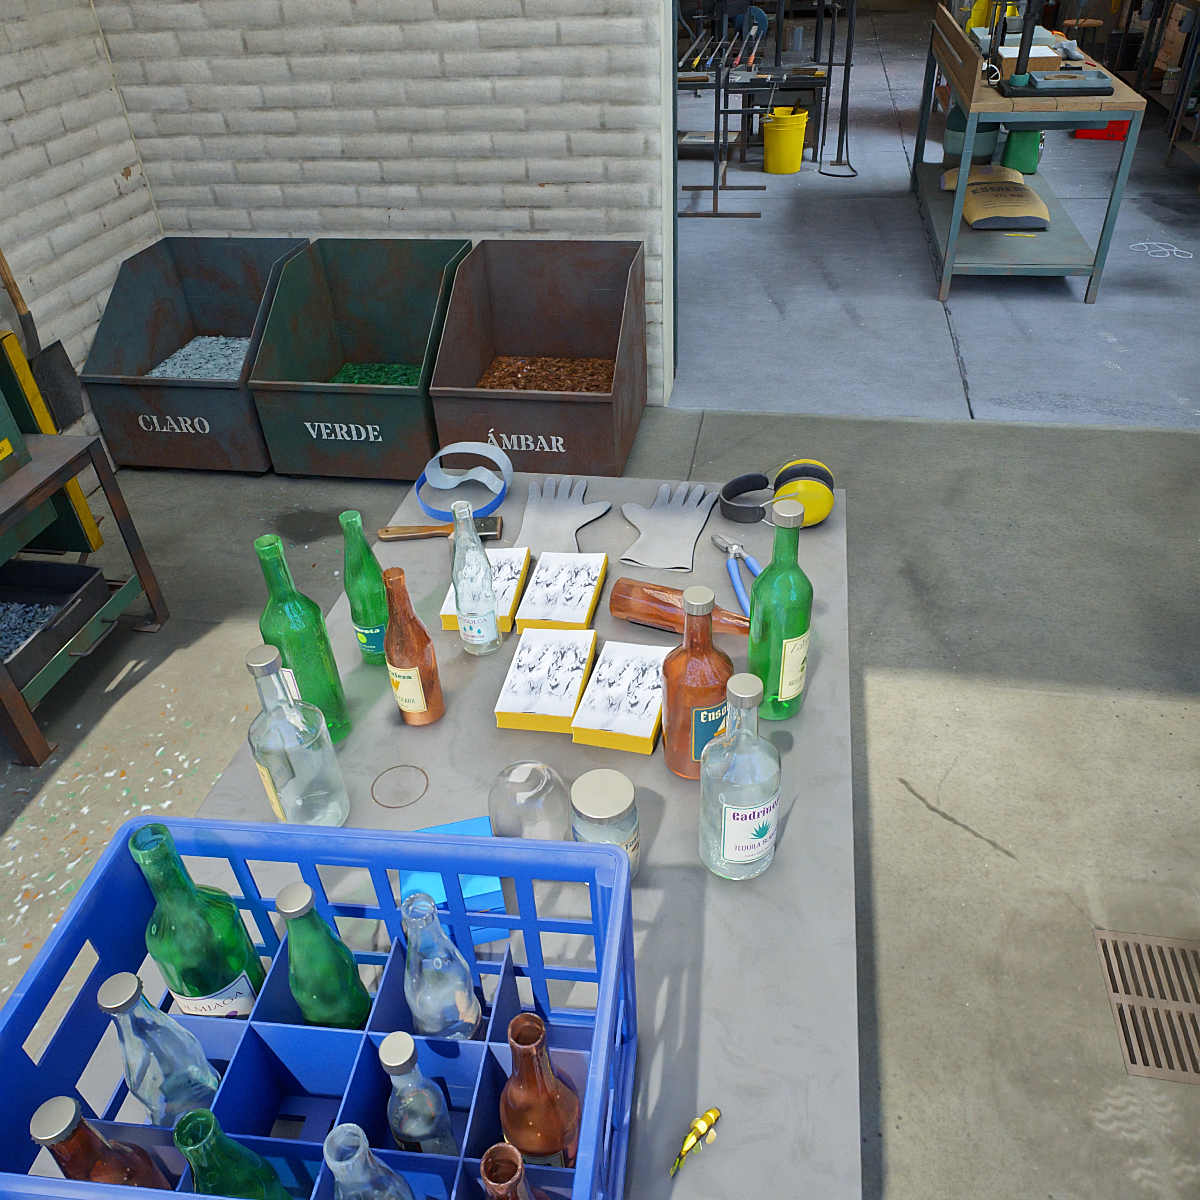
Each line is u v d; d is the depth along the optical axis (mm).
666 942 1006
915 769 2293
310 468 3488
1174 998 1825
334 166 3566
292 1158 750
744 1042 917
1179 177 6166
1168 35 8805
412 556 1606
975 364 4077
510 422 3223
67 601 2579
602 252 3547
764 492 1715
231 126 3549
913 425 3669
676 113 3540
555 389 3580
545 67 3238
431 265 3698
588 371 3689
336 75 3375
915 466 3424
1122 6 10213
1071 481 3293
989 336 4303
